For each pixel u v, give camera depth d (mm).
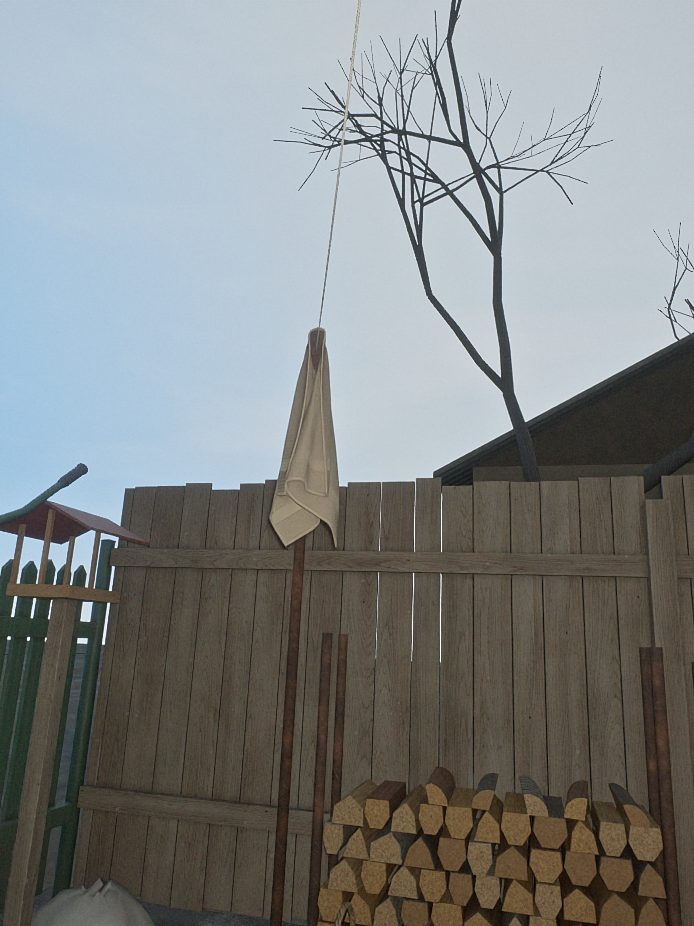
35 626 2621
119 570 3084
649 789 2223
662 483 2617
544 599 2611
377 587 2786
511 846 2054
